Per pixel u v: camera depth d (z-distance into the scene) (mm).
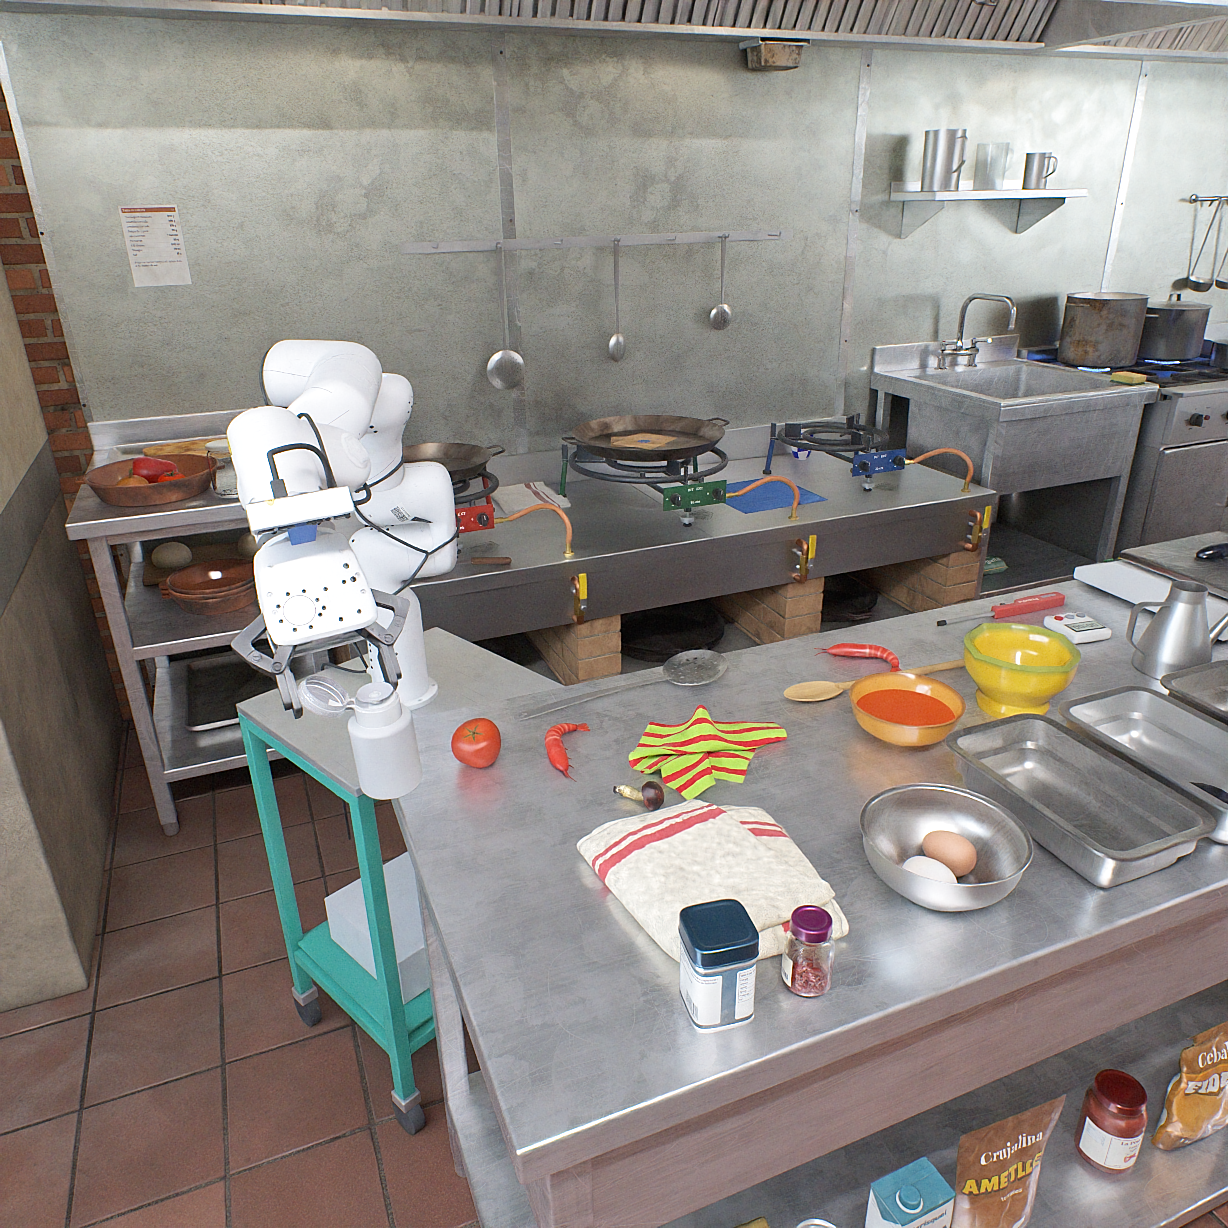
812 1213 1357
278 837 1748
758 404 3557
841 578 3775
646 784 1117
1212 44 3603
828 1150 939
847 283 3508
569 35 2825
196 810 2628
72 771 2243
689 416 3465
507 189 2925
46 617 2266
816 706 1341
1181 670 1283
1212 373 3563
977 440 3326
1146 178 3864
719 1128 857
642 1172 837
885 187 3425
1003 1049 997
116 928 2205
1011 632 1353
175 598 2452
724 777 1180
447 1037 1484
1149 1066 1574
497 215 2945
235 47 2530
